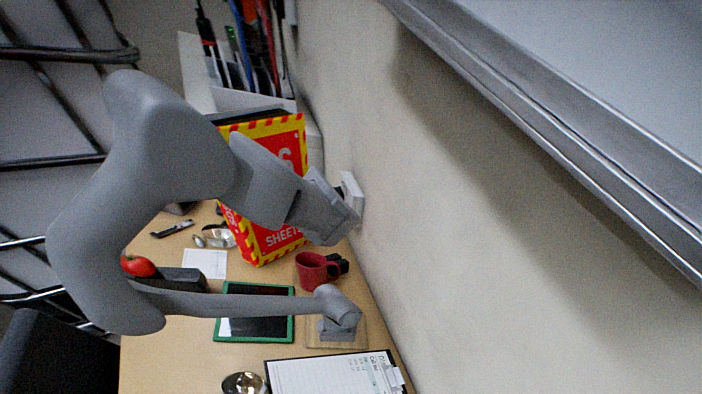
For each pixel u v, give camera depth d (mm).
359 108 495
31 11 535
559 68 174
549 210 215
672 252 116
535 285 245
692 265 112
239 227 563
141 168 183
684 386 166
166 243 653
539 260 235
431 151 334
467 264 326
